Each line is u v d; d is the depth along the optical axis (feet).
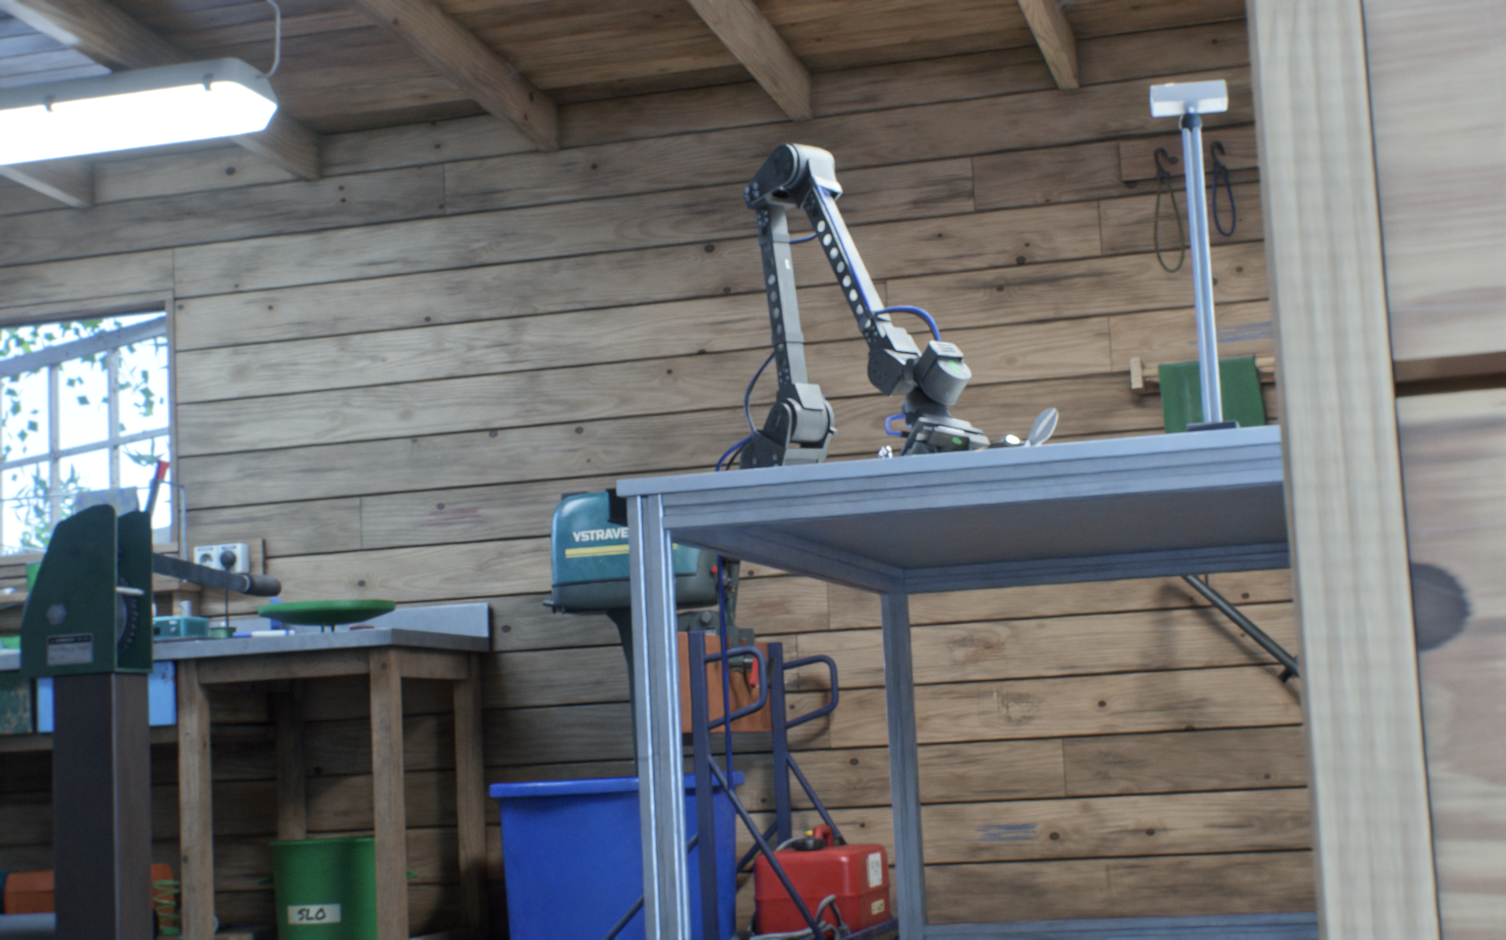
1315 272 1.648
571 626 18.948
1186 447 9.221
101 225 20.451
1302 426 1.639
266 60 18.101
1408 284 1.655
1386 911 1.591
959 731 18.049
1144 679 17.730
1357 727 1.608
